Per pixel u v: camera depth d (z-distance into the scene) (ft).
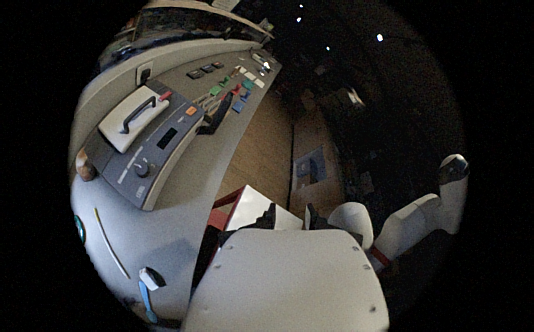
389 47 2.121
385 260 0.391
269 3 7.889
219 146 1.374
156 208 0.701
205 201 1.041
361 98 14.912
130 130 0.423
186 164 1.039
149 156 0.546
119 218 0.398
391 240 0.451
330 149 5.224
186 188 0.961
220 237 0.314
